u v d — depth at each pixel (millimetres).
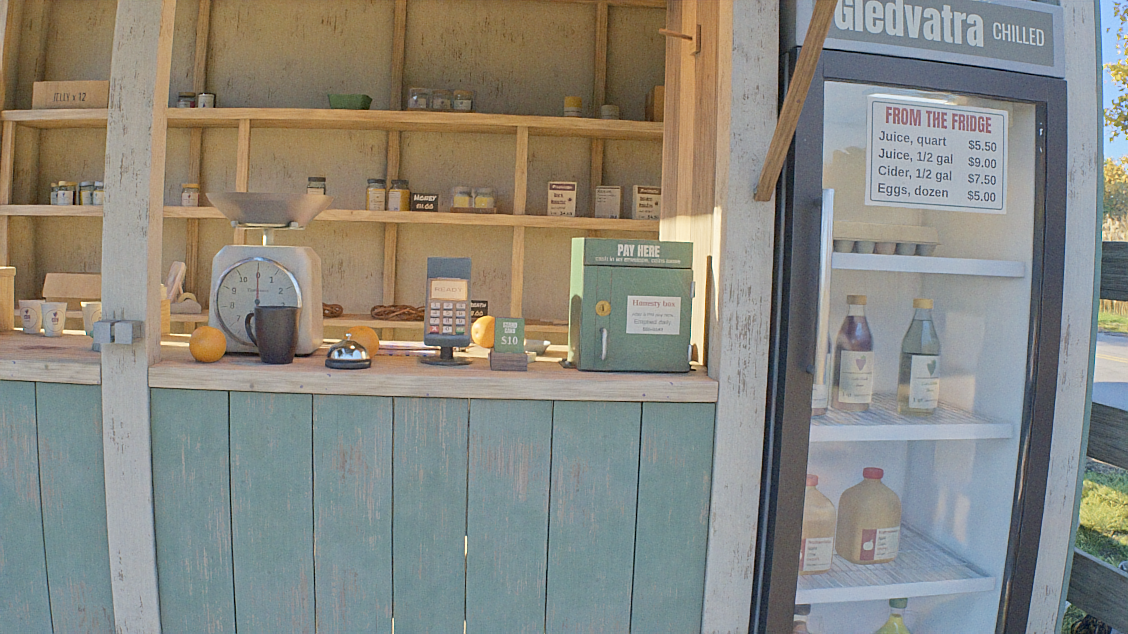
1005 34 1742
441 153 3639
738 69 1732
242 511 1708
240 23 3532
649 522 1781
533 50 3648
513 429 1747
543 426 1752
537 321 3542
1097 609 2059
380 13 3583
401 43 3559
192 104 3406
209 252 3576
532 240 3692
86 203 3293
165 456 1687
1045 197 1770
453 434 1736
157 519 1692
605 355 1810
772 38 1735
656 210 3458
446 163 3643
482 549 1755
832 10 1432
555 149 3679
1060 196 1769
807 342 1734
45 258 3511
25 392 1654
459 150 3645
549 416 1752
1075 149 1809
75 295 3210
